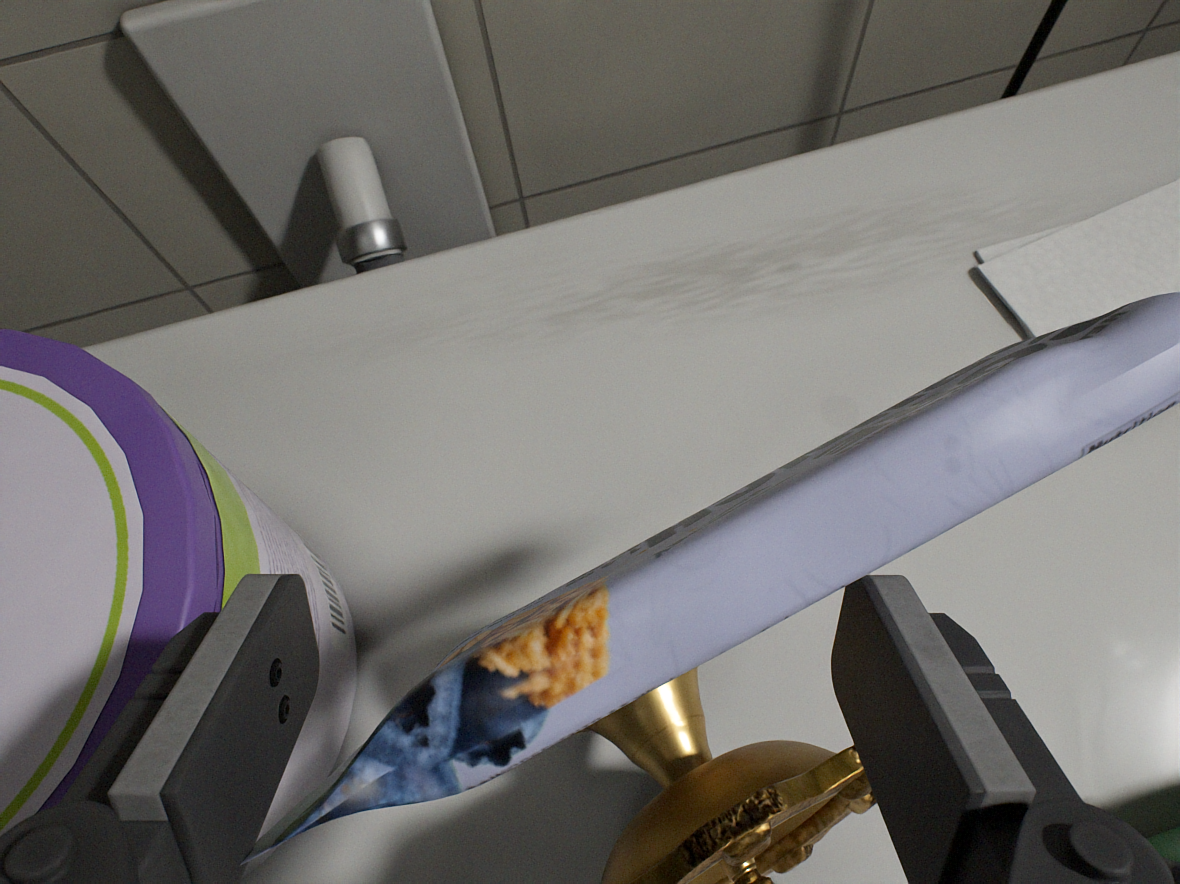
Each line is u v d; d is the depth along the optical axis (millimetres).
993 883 74
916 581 242
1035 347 114
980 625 234
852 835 213
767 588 98
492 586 251
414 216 424
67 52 310
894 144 319
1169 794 211
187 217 398
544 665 97
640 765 188
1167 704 221
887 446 99
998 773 77
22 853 66
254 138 354
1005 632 233
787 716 227
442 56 345
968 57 449
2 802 129
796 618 239
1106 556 240
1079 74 489
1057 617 234
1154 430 257
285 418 285
